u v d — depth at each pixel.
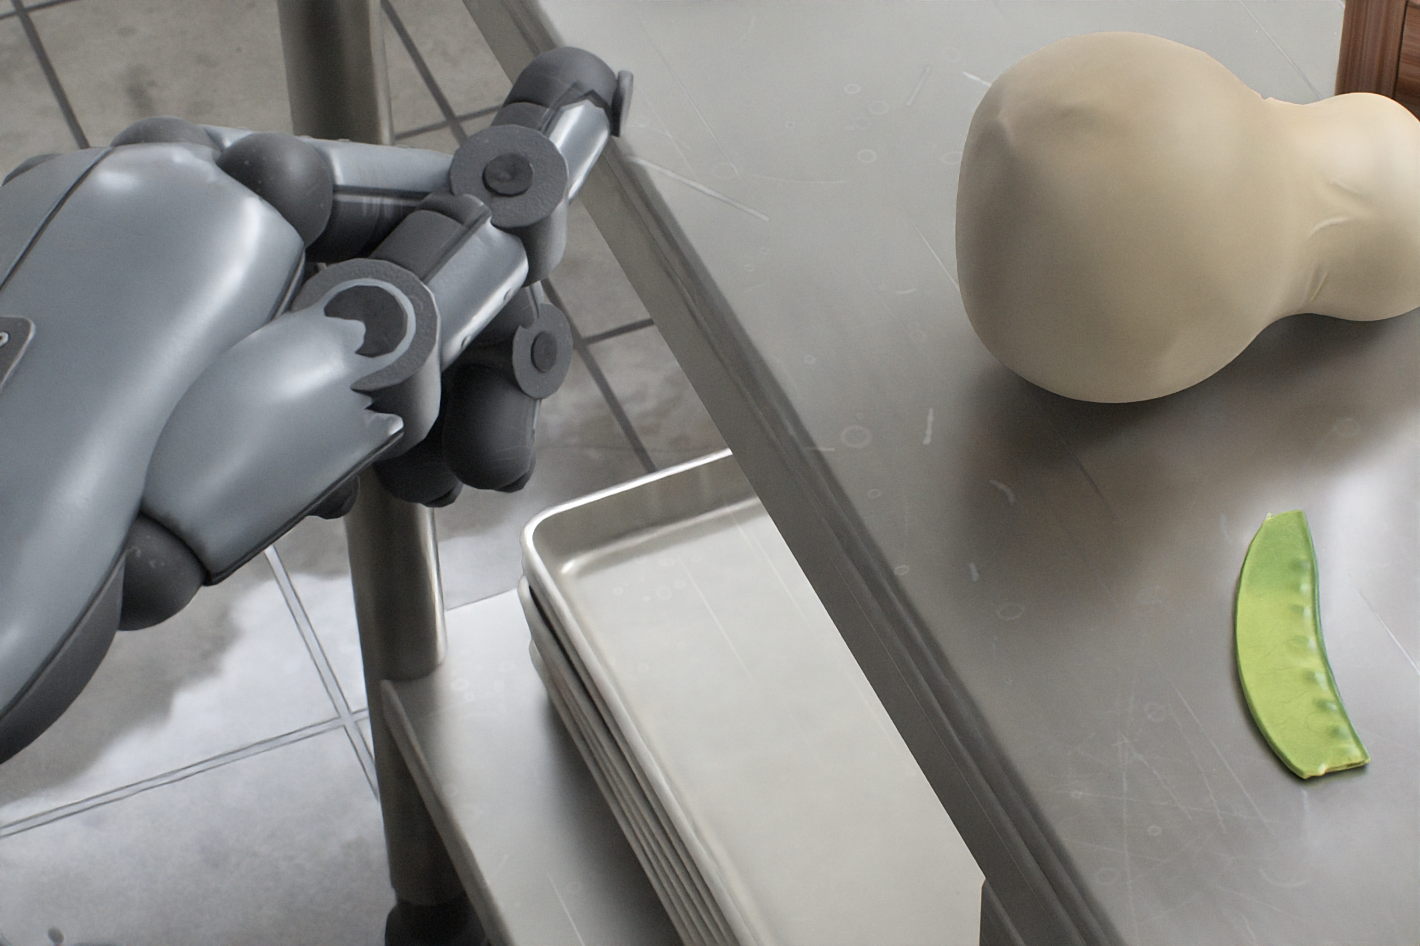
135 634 1.899
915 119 0.893
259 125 2.174
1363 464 0.810
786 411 0.826
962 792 0.779
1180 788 0.748
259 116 2.180
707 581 1.550
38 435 0.539
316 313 0.562
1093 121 0.775
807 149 0.887
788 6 0.924
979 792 0.769
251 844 1.802
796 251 0.862
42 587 0.531
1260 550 0.789
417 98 2.188
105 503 0.538
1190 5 0.921
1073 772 0.752
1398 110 0.817
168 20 2.244
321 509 0.639
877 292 0.851
